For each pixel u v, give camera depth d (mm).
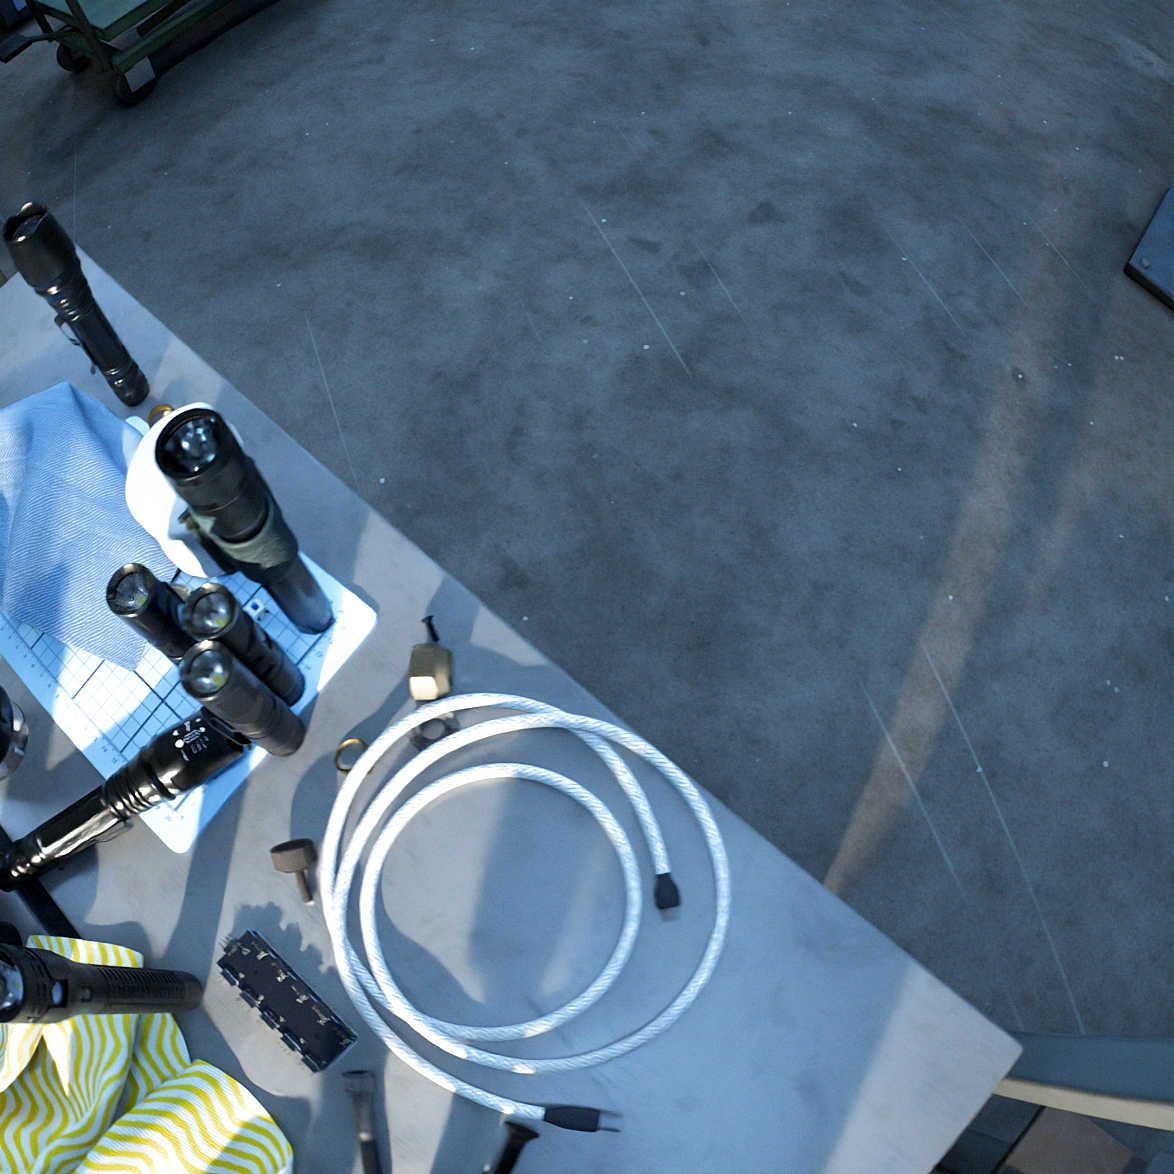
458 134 1820
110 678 502
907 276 1635
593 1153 401
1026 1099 508
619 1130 397
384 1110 411
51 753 487
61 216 1812
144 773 447
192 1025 428
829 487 1461
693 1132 403
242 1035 426
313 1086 416
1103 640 1343
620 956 434
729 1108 407
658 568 1416
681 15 1997
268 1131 402
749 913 447
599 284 1635
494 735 487
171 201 1794
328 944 446
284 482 550
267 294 1661
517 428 1519
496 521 1455
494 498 1471
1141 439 1489
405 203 1739
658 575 1412
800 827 1258
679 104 1843
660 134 1801
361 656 506
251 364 1596
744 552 1422
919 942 1184
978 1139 680
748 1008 427
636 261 1655
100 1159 349
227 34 2069
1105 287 1634
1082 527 1422
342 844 466
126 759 483
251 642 418
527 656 503
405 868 461
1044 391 1530
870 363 1555
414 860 462
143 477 466
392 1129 407
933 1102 400
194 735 451
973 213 1708
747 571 1410
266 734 442
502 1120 409
